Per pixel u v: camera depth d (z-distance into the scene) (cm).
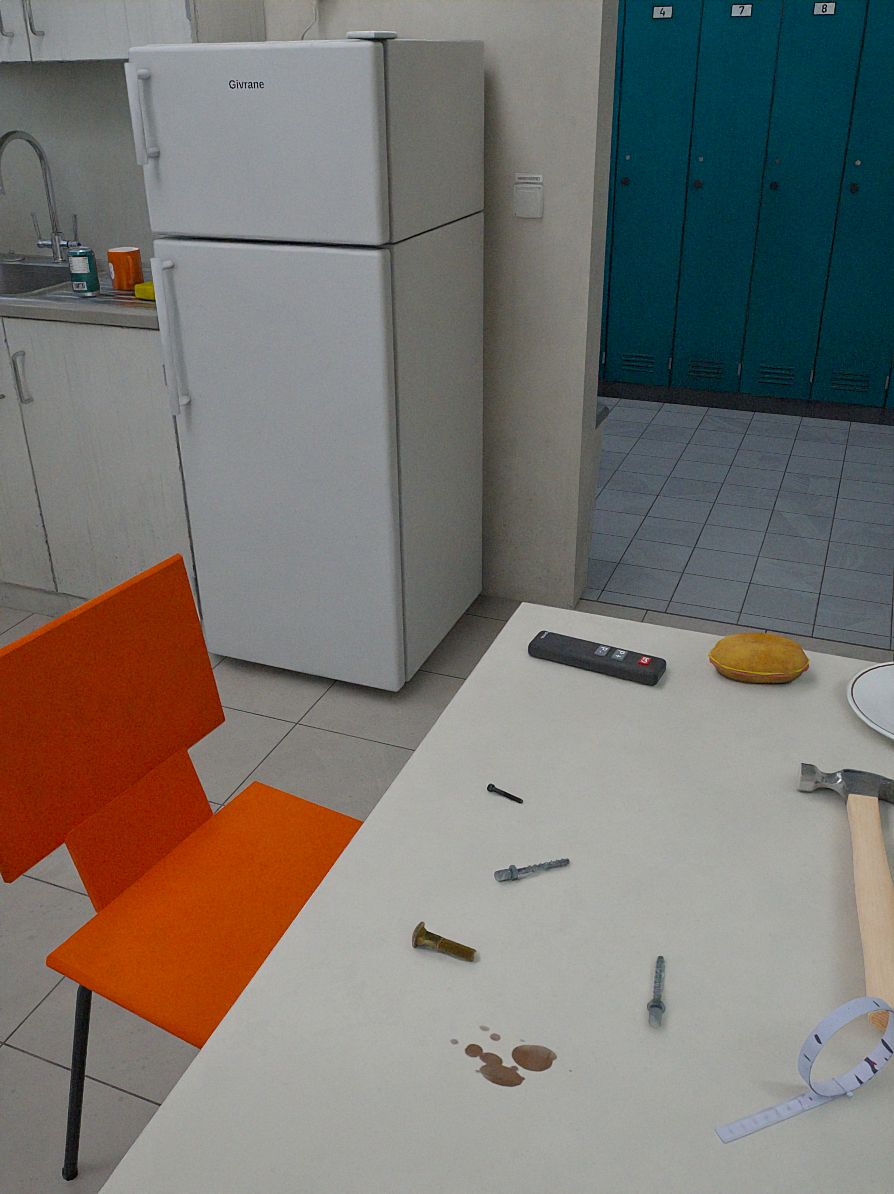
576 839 102.3
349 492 235.1
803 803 106.6
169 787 144.2
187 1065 166.5
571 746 116.0
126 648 136.9
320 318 218.9
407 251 218.8
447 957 89.2
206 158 212.8
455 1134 74.5
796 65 396.5
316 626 255.8
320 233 210.6
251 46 199.4
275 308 221.9
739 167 419.3
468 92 235.1
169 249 225.3
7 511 286.4
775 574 319.1
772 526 351.1
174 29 236.2
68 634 128.8
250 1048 81.2
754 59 400.8
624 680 128.0
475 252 255.3
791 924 91.9
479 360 270.5
